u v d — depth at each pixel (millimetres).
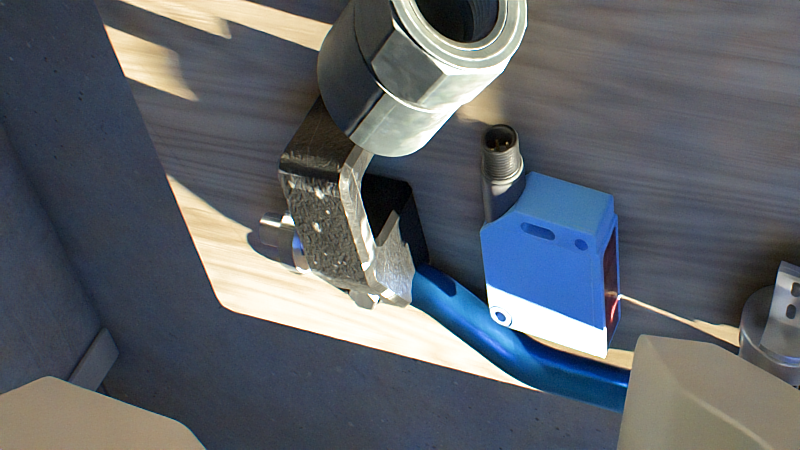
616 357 490
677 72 396
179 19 464
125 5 470
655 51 394
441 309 481
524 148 440
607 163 430
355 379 2188
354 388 2206
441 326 518
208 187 518
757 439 168
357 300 477
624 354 487
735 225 426
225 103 483
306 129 443
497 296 466
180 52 475
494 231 445
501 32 381
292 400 2303
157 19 468
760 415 176
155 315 2296
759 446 168
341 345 2142
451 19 398
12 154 2138
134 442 148
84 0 1848
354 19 384
